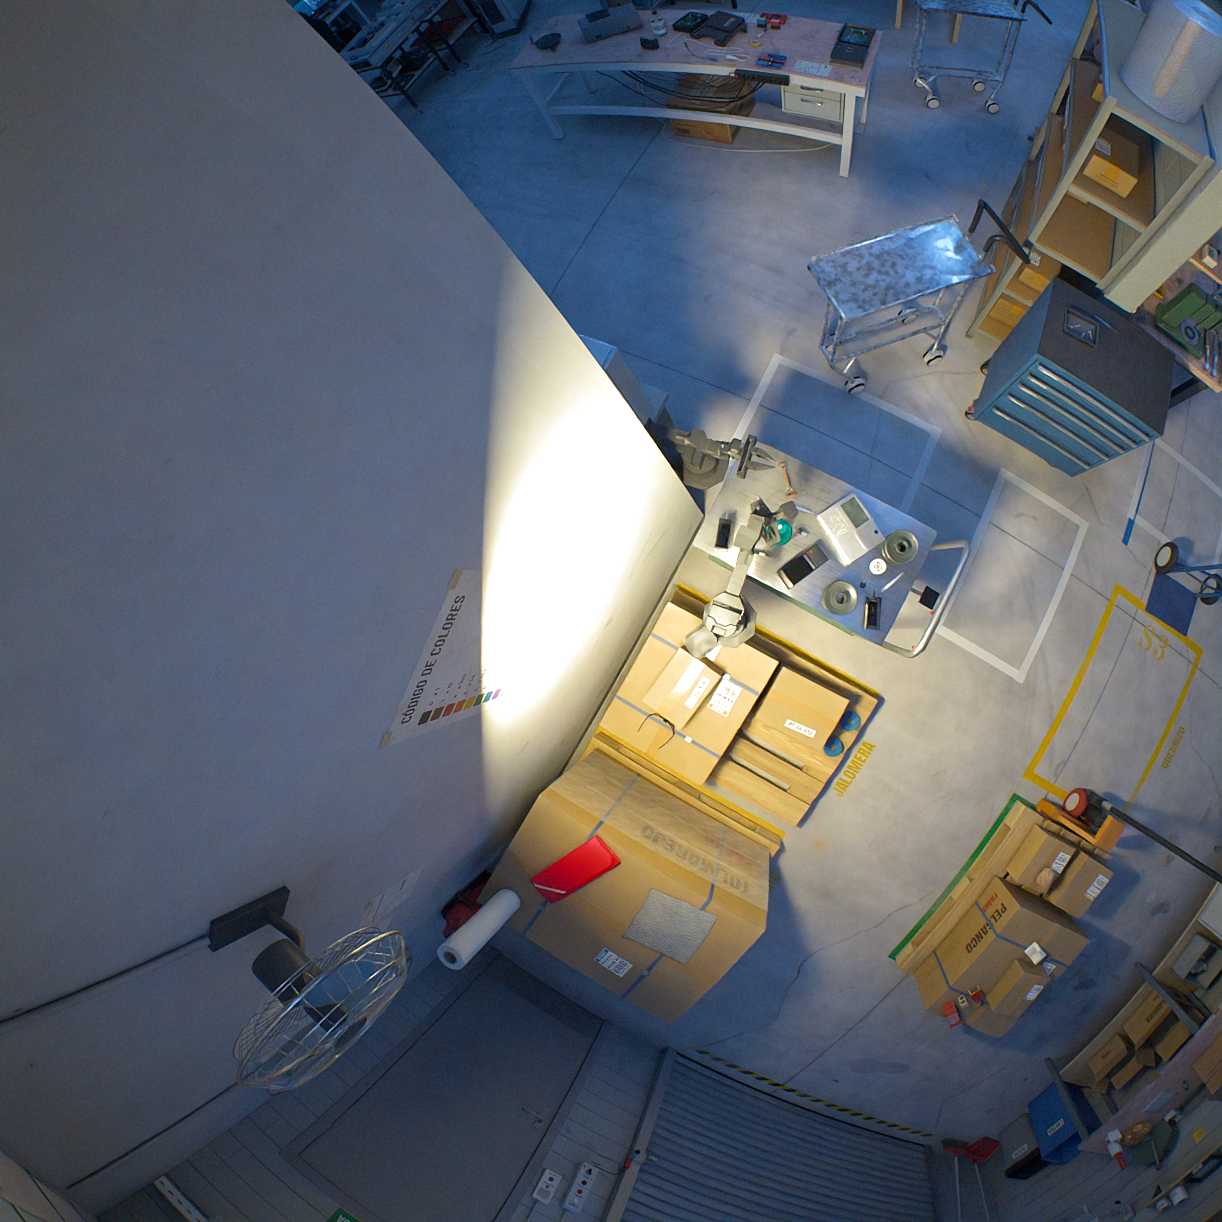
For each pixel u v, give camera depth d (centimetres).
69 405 26.1
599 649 216.2
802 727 222.0
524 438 88.9
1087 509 206.0
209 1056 78.1
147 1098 56.4
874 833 237.2
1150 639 187.2
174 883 55.7
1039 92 196.5
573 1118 190.0
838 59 175.1
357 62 303.5
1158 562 182.9
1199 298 98.0
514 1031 241.1
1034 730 211.4
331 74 27.7
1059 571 211.6
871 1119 206.6
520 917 202.0
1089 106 93.8
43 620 30.1
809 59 184.9
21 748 30.0
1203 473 173.6
